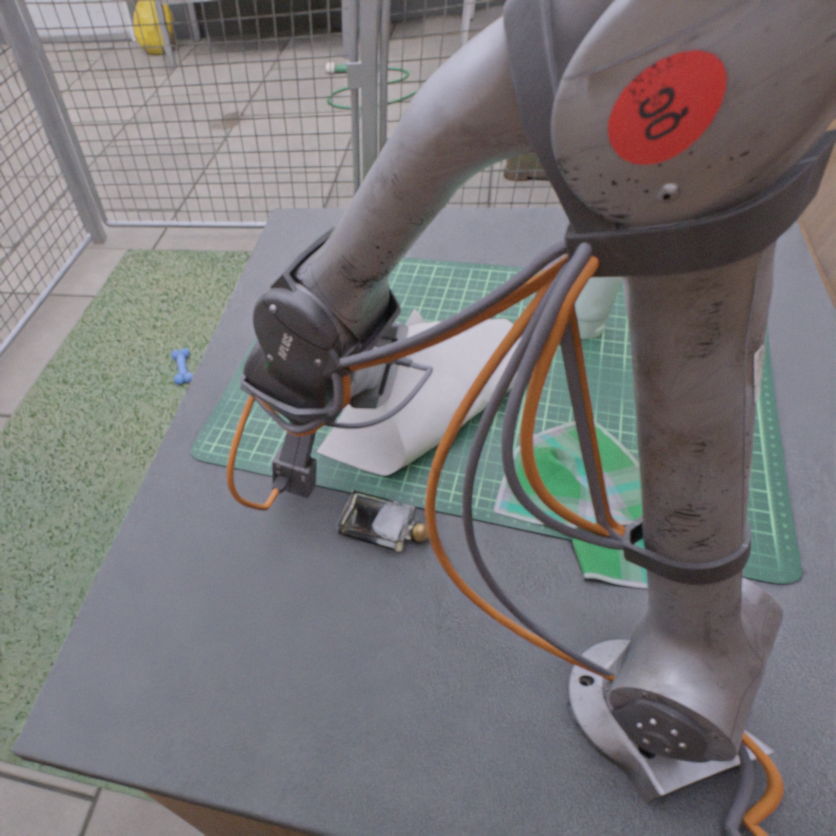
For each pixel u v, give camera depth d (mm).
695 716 356
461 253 899
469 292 834
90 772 507
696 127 182
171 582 610
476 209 968
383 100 1729
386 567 589
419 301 836
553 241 888
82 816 1087
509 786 460
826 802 441
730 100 176
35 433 1730
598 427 657
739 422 262
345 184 2401
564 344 263
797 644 501
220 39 3730
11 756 1169
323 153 2597
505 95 235
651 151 190
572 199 221
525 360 251
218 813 671
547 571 565
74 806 1099
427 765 476
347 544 611
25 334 2042
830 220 1065
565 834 438
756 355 245
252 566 609
